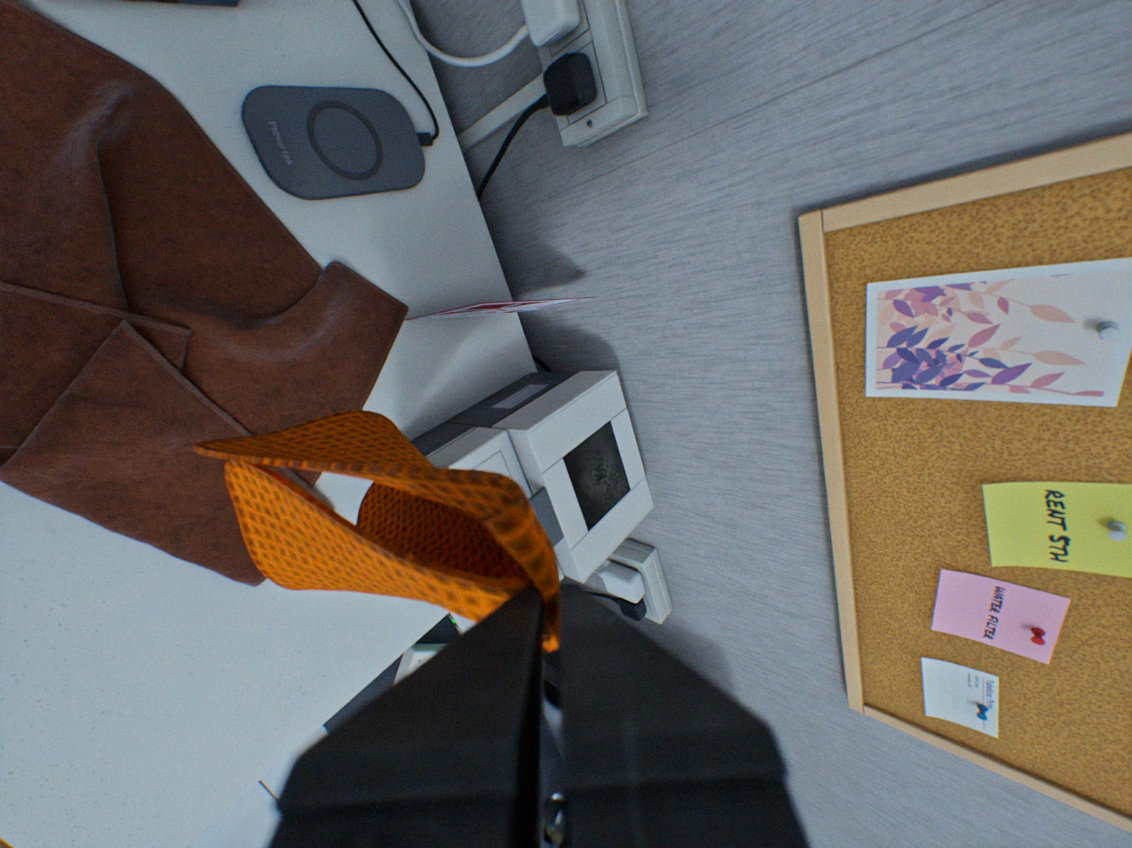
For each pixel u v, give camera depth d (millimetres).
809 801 713
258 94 358
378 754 51
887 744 546
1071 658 358
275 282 380
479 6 441
